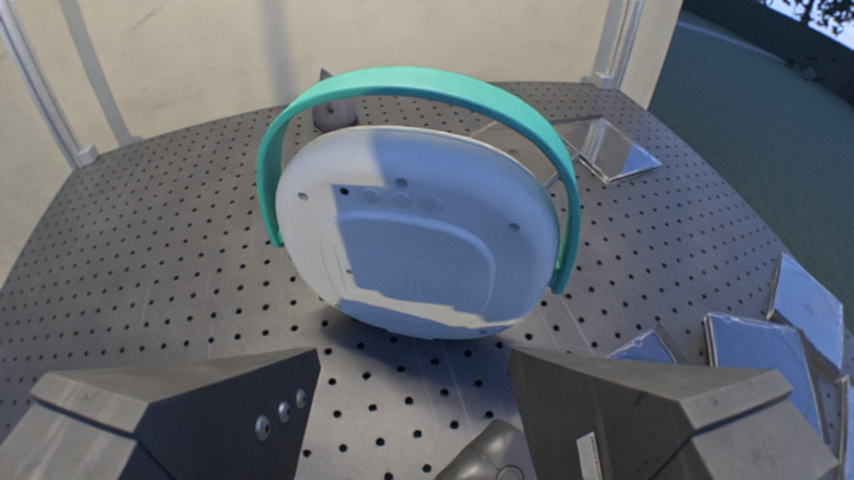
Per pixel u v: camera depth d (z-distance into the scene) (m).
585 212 0.365
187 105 0.542
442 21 0.571
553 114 0.520
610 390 0.055
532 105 0.537
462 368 0.246
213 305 0.270
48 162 0.479
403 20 0.554
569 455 0.067
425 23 0.568
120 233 0.321
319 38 0.539
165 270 0.291
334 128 0.441
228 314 0.265
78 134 0.477
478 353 0.255
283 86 0.585
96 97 0.449
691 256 0.329
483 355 0.254
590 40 0.653
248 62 0.529
